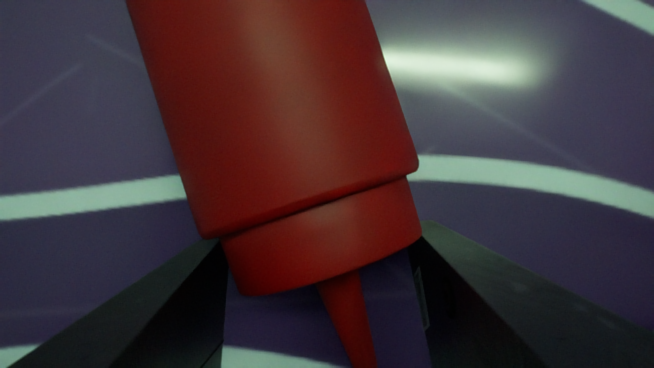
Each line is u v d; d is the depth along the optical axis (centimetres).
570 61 13.8
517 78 13.8
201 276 10.2
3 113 14.2
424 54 13.9
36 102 14.2
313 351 13.9
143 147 14.1
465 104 13.8
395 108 9.9
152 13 9.2
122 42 14.1
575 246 13.7
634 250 13.7
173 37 8.9
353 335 10.7
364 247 9.0
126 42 14.1
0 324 14.2
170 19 8.9
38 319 14.1
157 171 14.1
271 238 9.0
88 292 14.1
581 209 13.7
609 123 13.7
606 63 13.7
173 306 8.3
